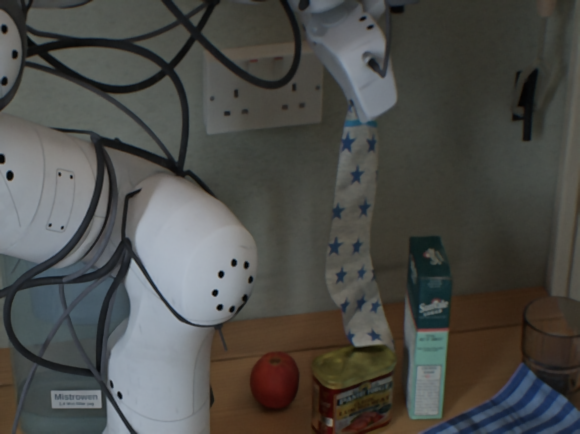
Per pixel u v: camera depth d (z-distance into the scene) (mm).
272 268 2043
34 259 1420
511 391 1890
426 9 1899
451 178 2011
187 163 1959
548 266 2079
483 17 1912
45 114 1906
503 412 1873
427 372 1838
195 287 1430
